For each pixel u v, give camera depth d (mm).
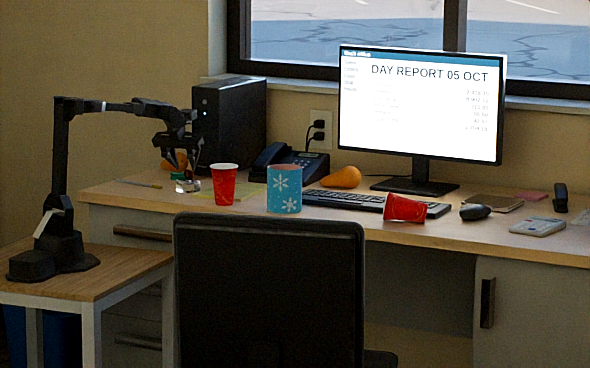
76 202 4900
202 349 3078
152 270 3671
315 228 2968
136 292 3957
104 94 4762
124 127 4747
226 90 4172
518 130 4093
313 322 3001
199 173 4218
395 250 4334
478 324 3517
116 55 4710
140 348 4028
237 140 4264
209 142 4181
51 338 4232
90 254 3746
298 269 2974
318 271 2965
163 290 3812
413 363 4392
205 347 3075
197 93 4170
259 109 4369
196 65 4569
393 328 4403
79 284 3485
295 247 2961
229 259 3002
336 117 4364
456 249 3481
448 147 4004
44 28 4830
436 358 4351
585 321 3383
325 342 3009
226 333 3054
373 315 4411
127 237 3979
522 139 4092
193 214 3026
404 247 4318
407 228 3586
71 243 3619
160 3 4592
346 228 2956
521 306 3454
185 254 3021
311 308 2993
